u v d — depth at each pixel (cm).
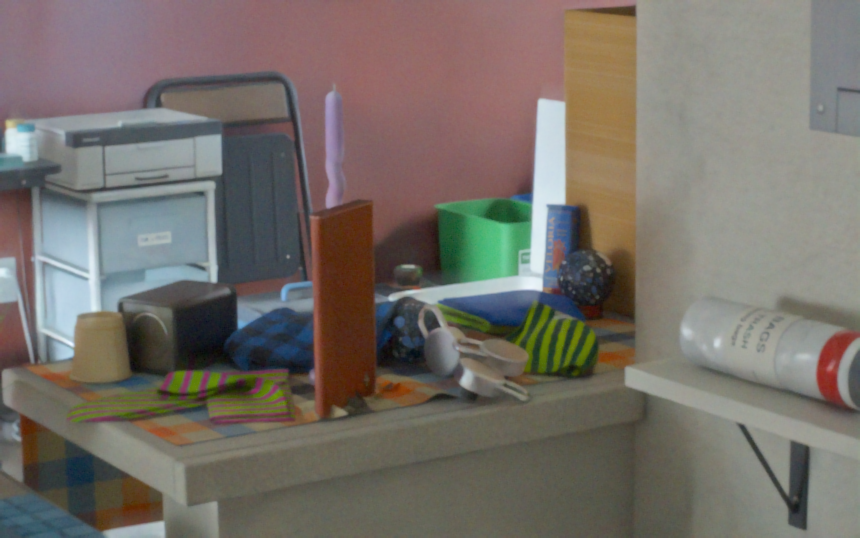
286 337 214.6
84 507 223.9
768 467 187.7
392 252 615.8
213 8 572.4
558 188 439.0
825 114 181.8
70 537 185.5
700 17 194.8
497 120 628.6
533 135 636.6
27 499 196.5
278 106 583.3
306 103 592.7
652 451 208.4
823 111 181.8
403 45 606.9
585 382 207.8
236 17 576.6
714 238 196.8
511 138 632.4
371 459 191.5
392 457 192.7
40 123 533.0
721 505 200.3
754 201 191.5
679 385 182.7
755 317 180.4
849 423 169.2
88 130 518.0
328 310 193.7
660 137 201.8
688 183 199.1
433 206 621.0
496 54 624.8
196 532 190.1
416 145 614.6
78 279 563.2
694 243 199.3
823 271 184.9
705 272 198.5
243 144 573.4
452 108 619.3
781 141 187.5
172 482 183.6
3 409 555.8
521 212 619.3
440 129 618.2
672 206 201.5
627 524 211.9
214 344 215.5
